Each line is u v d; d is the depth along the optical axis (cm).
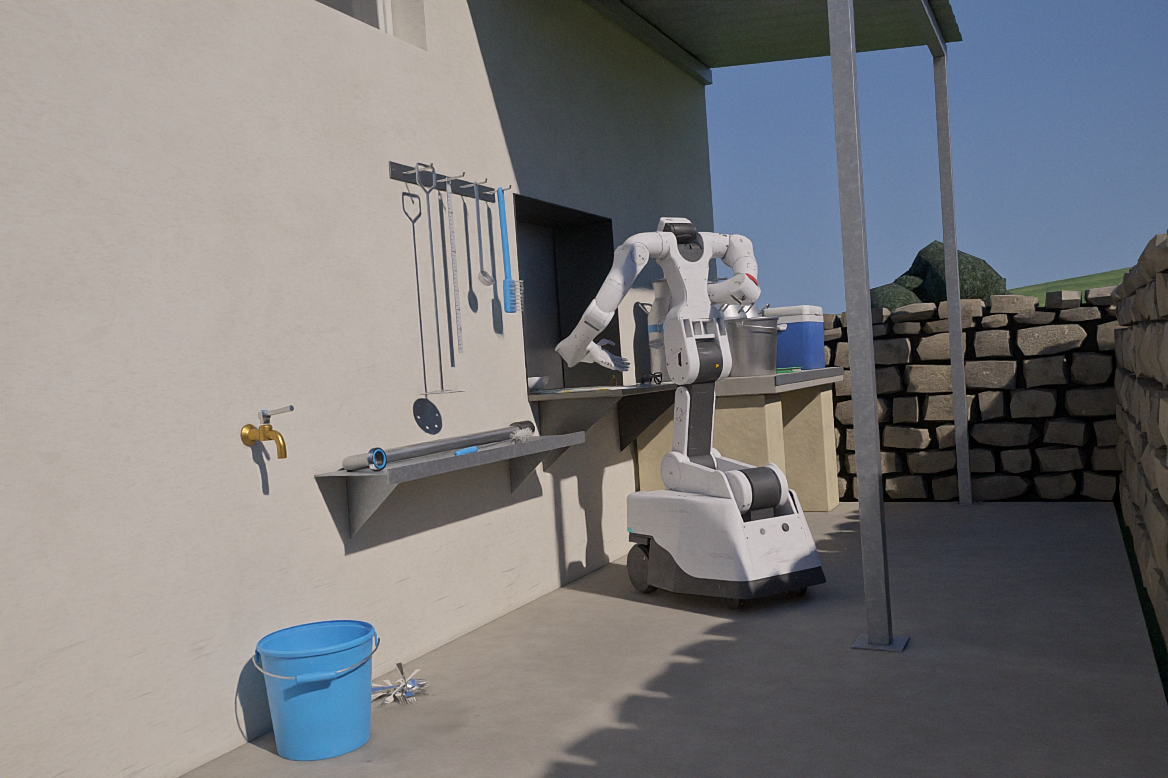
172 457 224.7
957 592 336.2
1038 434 519.8
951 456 534.2
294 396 260.7
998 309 522.5
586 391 361.5
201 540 230.9
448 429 324.0
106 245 212.4
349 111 287.5
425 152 320.8
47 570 196.6
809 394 526.2
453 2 340.9
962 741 210.2
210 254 237.8
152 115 225.1
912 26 493.2
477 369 341.9
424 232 317.8
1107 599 315.2
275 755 230.2
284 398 257.4
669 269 364.3
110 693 207.8
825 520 499.7
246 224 248.8
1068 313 506.8
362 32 295.0
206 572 231.7
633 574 368.8
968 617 304.7
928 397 540.2
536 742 225.9
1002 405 522.8
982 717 222.9
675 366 361.4
